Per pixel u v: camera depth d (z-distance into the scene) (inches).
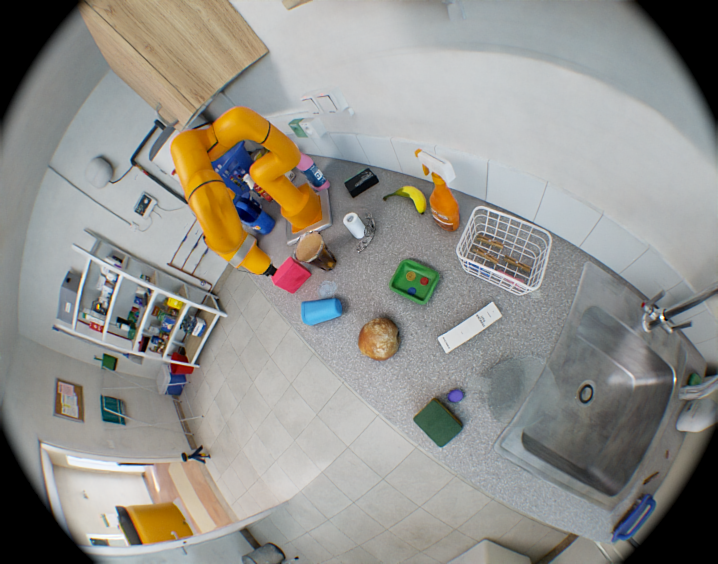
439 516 30.92
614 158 6.71
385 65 14.01
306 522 40.07
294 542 36.54
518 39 5.73
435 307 19.93
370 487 41.04
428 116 17.16
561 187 12.87
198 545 21.76
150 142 45.74
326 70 17.76
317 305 22.68
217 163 48.25
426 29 8.80
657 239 6.18
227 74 15.98
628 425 7.94
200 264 84.10
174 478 65.36
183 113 17.77
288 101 27.07
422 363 18.45
